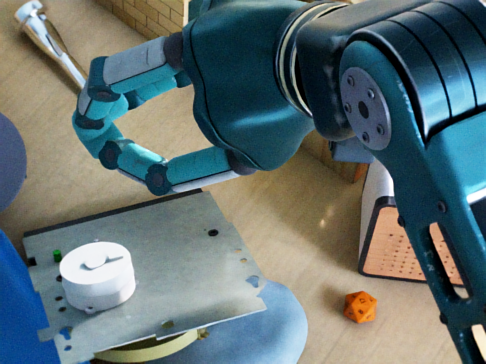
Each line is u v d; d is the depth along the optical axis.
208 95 0.635
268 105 0.632
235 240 0.759
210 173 0.681
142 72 0.656
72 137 0.851
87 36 0.897
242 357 0.727
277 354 0.731
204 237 0.765
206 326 0.725
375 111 0.534
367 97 0.536
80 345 0.688
